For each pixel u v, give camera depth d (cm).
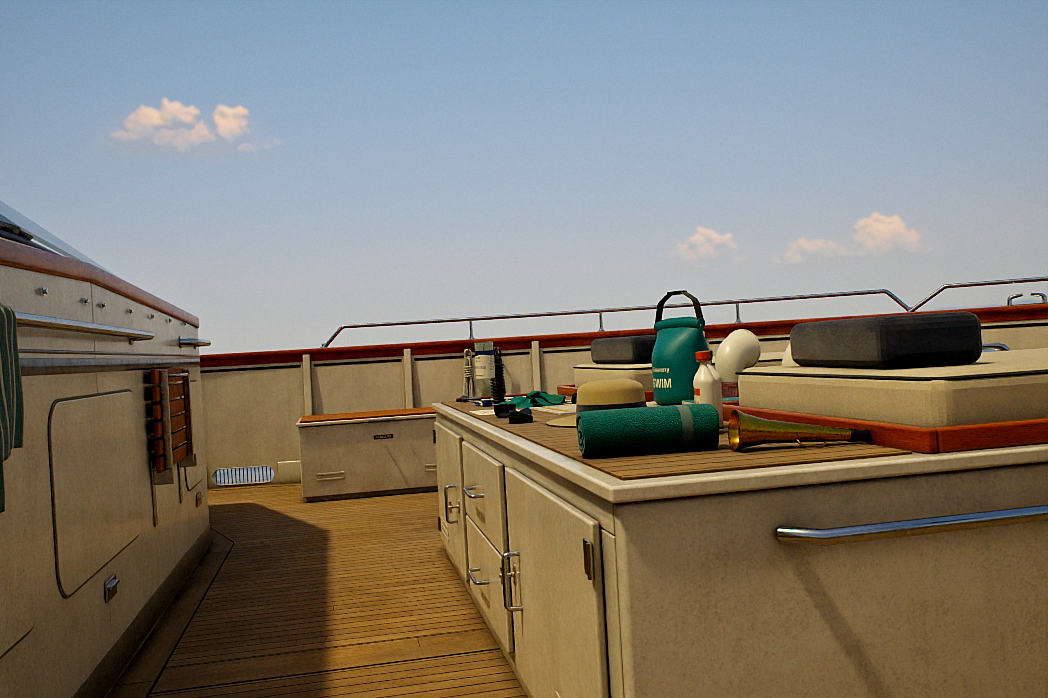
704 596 128.4
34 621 167.8
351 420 498.6
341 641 248.6
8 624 155.1
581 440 154.4
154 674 230.0
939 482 136.6
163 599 285.7
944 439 138.2
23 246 174.4
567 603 150.9
